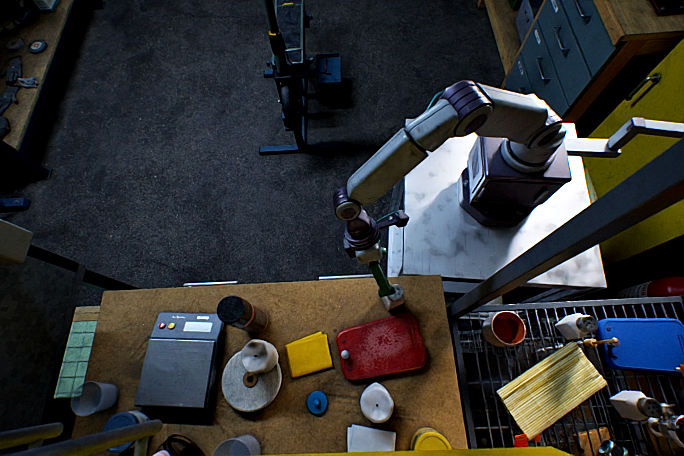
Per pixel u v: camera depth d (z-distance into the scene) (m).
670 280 1.374
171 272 1.936
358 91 2.350
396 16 2.601
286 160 2.173
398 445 0.793
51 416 1.408
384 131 2.214
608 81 1.427
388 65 2.422
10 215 2.135
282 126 2.275
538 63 1.735
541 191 0.888
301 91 2.277
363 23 2.593
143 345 0.911
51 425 0.312
